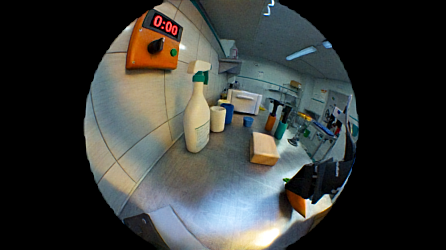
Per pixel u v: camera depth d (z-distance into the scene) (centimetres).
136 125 13.4
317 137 240.5
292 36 63.1
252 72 278.3
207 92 58.4
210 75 55.9
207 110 25.3
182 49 20.5
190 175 19.2
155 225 5.3
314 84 187.8
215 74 67.2
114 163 7.0
